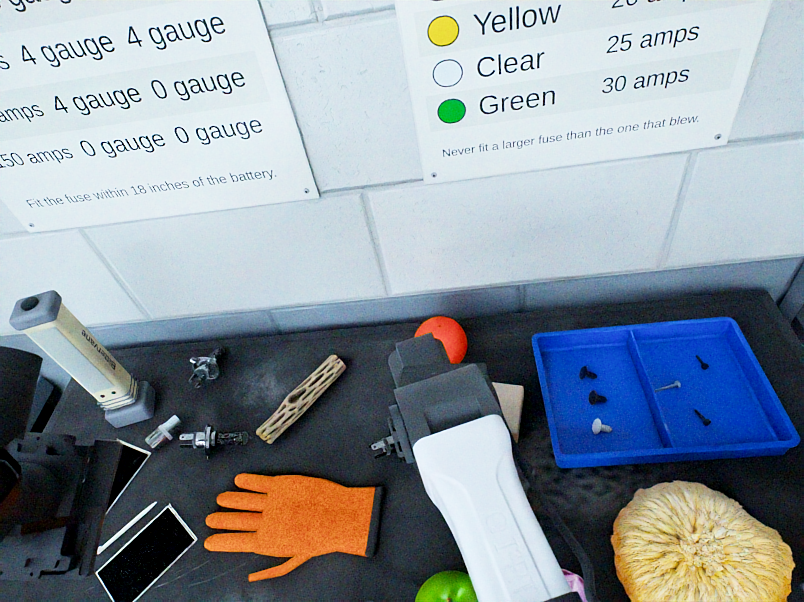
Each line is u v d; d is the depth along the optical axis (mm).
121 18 511
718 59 531
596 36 517
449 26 512
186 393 792
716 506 468
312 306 831
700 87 553
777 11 502
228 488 675
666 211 682
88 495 402
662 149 609
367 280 786
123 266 772
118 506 682
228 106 578
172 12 506
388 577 572
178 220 706
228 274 781
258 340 848
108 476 408
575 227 705
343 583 575
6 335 899
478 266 761
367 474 658
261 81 556
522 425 669
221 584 595
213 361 778
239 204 678
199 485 684
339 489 638
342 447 689
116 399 732
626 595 524
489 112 579
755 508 559
